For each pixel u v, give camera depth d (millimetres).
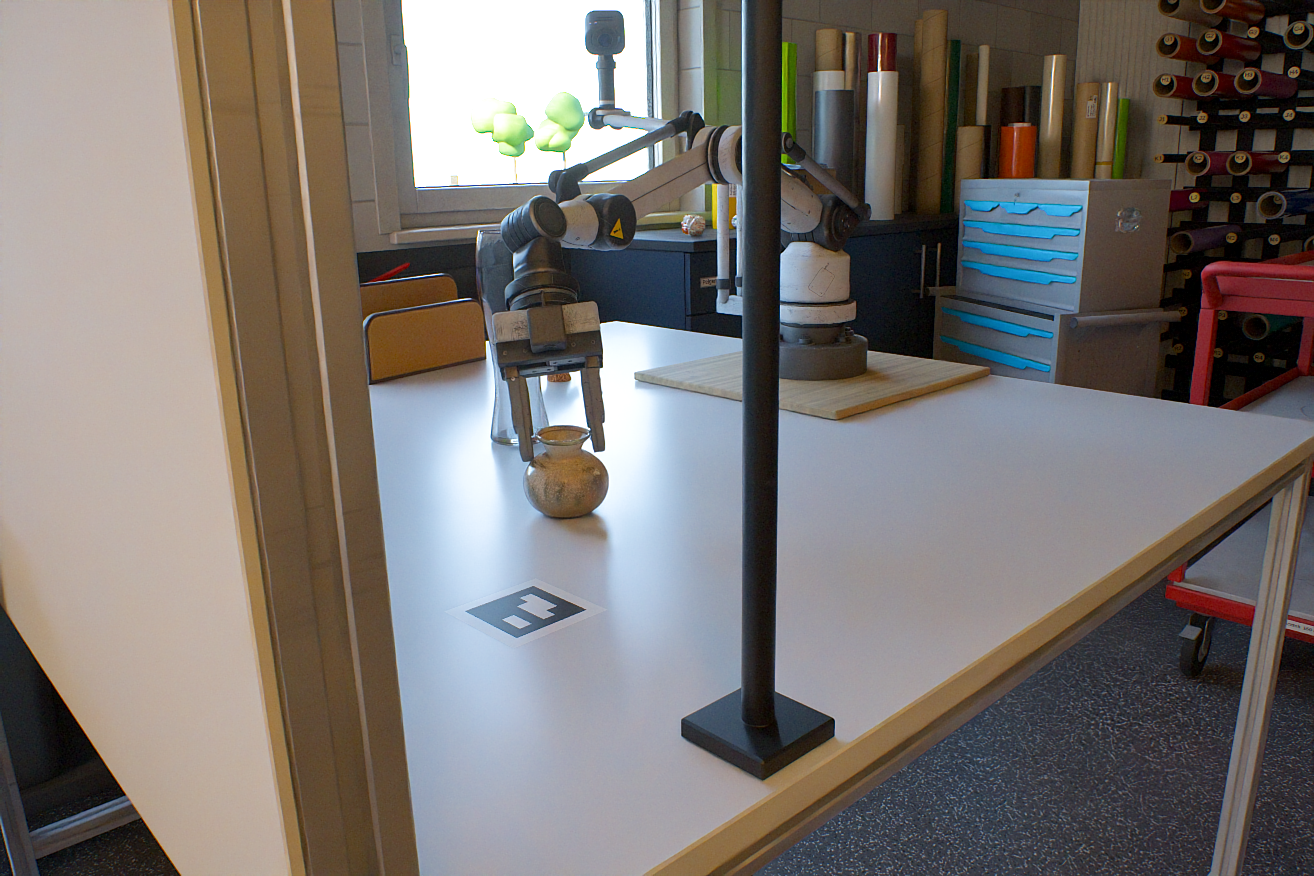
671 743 535
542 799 489
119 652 437
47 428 460
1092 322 2528
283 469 288
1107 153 4134
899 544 808
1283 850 1650
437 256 2554
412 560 800
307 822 314
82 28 302
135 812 1517
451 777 508
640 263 2640
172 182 266
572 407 1308
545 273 896
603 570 771
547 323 872
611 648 644
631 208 1016
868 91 3225
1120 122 4150
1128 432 1124
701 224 2649
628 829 465
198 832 394
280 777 305
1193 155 3923
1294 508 1148
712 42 3065
